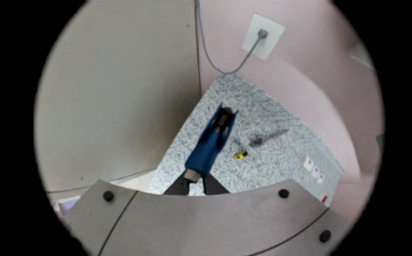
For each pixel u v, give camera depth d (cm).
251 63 28.9
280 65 23.0
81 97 8.0
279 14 10.1
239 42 23.9
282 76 25.8
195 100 65.8
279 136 37.9
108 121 16.4
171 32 17.9
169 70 27.6
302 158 36.0
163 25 14.5
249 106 40.1
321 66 13.4
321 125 28.0
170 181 32.8
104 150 17.5
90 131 12.1
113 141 19.9
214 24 21.2
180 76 35.0
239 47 25.6
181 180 8.6
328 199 29.1
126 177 31.6
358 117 9.2
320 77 15.9
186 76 38.8
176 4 11.7
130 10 6.1
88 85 8.5
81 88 7.3
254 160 35.5
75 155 8.6
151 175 106.1
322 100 20.5
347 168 24.6
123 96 17.7
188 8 14.9
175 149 35.4
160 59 21.5
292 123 38.9
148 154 42.9
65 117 5.5
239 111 39.4
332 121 21.8
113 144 20.2
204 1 14.2
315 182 33.1
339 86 12.0
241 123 38.4
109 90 13.5
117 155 23.1
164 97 33.6
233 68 35.5
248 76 35.0
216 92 40.8
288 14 8.7
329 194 30.1
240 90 41.6
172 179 33.0
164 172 33.4
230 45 26.5
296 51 15.9
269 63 24.9
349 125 14.7
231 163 35.1
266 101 38.7
